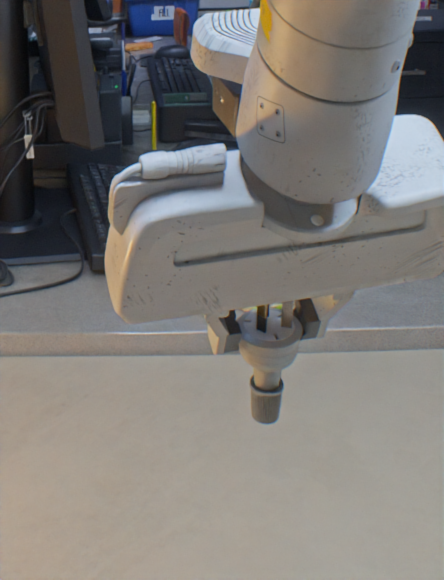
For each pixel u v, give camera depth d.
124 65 2.638
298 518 0.899
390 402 1.076
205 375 1.167
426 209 0.492
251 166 0.463
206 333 1.282
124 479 0.979
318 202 0.448
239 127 0.471
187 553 0.865
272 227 0.475
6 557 0.876
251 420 1.066
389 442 1.003
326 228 0.469
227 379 1.154
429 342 1.251
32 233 1.623
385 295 1.343
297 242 0.495
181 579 0.833
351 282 0.517
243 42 0.498
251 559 0.850
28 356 1.314
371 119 0.425
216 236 0.479
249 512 0.914
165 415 1.089
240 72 0.499
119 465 1.003
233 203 0.471
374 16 0.391
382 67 0.409
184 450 1.021
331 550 0.852
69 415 1.101
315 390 1.115
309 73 0.414
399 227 0.501
